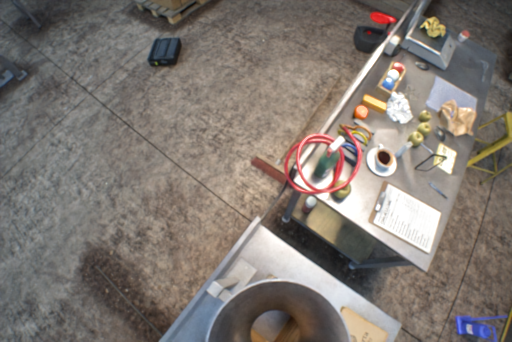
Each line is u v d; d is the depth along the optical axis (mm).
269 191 2032
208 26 2881
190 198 2012
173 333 776
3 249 1821
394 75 1269
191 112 2349
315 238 1879
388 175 1096
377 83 1336
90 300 1684
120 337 1588
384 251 1825
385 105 1229
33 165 2148
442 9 3123
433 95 1307
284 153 2112
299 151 989
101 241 1866
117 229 1907
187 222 1934
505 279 1697
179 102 2401
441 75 1376
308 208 1593
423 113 1190
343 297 912
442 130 1177
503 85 2535
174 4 2766
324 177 1111
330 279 940
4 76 2658
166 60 2518
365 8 3056
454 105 1206
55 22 3088
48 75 2640
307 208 1604
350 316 860
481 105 1287
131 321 1634
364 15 2987
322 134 1032
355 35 2686
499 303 1628
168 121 2313
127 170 2115
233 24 2887
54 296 1685
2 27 3130
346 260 1808
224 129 2266
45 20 3127
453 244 1827
